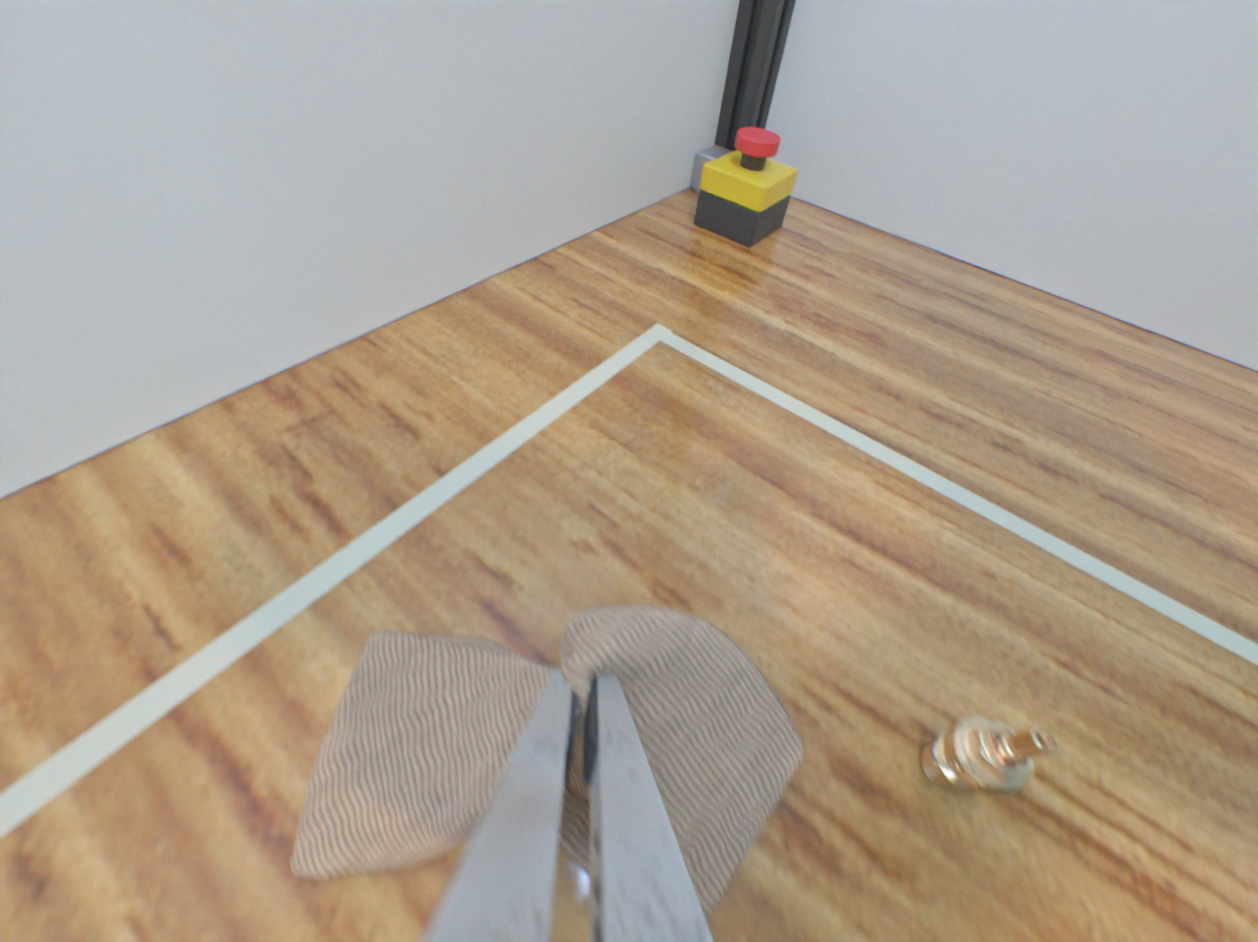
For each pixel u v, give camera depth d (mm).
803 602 231
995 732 164
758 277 425
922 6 398
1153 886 174
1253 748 208
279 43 217
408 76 264
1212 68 332
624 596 224
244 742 174
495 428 282
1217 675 228
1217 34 323
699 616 221
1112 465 314
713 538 249
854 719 200
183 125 207
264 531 227
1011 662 222
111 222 206
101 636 192
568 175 390
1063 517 282
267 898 150
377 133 267
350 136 257
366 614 207
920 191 473
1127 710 213
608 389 313
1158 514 291
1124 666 226
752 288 412
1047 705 211
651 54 391
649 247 440
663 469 275
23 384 210
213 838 157
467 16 271
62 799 160
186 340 248
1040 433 328
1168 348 416
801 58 467
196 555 216
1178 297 408
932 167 456
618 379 320
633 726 112
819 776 185
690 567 237
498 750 140
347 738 161
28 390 213
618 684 133
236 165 228
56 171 187
